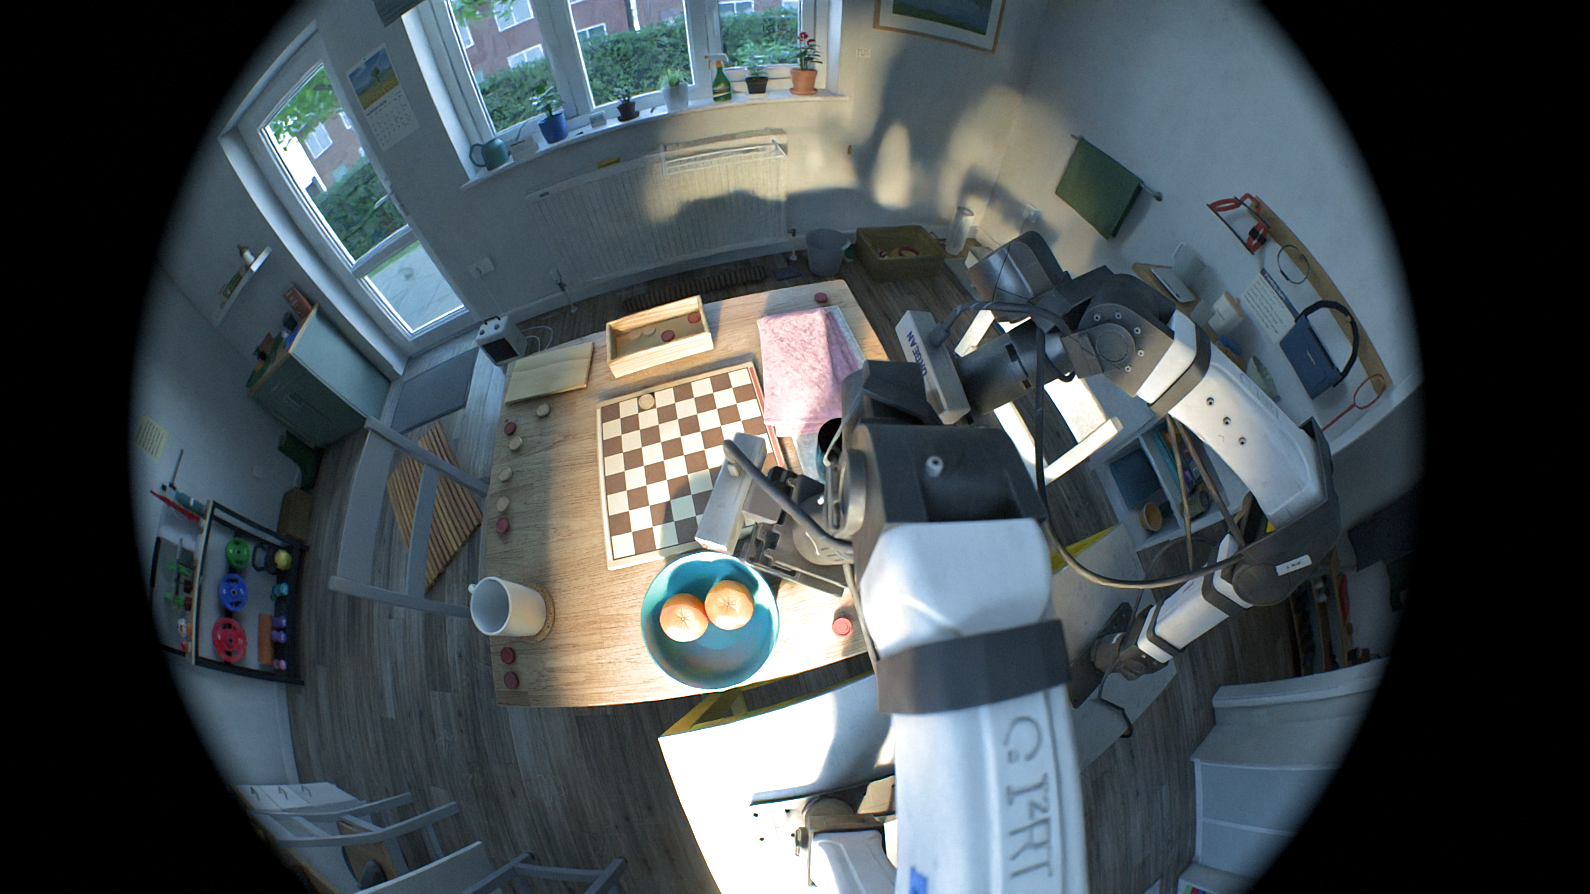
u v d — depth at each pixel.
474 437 1.473
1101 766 0.732
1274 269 0.426
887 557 0.113
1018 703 0.071
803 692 1.013
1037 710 0.069
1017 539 0.108
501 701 0.391
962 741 0.069
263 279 0.617
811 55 1.077
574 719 0.940
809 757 0.365
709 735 0.381
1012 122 1.387
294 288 0.796
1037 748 0.062
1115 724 0.325
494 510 0.542
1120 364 0.181
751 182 1.478
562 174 1.253
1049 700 0.071
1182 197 0.710
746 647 0.441
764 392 0.620
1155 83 0.529
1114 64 0.643
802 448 0.586
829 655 0.445
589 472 0.576
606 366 0.682
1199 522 0.764
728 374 0.649
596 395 0.650
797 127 1.373
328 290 1.019
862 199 1.801
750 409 0.613
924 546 0.109
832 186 1.699
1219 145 0.430
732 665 0.425
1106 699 0.350
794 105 1.270
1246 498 0.158
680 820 0.788
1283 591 0.092
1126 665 0.297
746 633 0.453
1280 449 0.095
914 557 0.107
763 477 0.198
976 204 1.916
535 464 0.584
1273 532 0.099
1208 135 0.452
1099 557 0.462
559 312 1.849
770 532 0.283
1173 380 0.155
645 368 0.674
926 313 0.274
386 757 0.681
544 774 0.821
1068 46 0.783
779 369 0.627
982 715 0.072
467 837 0.597
